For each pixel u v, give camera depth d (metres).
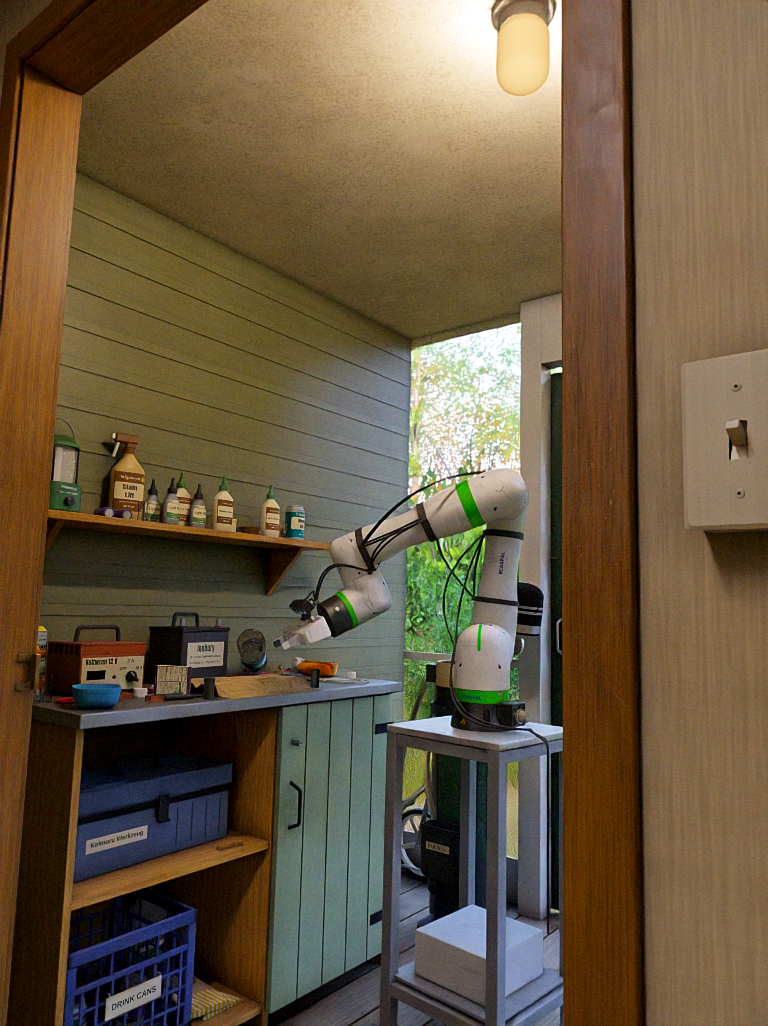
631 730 0.529
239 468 2.562
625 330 0.565
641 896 0.524
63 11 1.232
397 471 3.271
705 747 0.509
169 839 1.828
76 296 2.121
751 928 0.480
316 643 2.808
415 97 1.790
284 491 2.724
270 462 2.677
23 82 1.329
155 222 2.345
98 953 1.598
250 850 1.902
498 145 1.966
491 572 2.037
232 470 2.537
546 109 1.820
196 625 2.252
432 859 2.414
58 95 1.379
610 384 0.568
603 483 0.562
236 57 1.675
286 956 1.942
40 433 1.317
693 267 0.550
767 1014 0.469
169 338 2.363
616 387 0.564
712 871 0.498
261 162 2.071
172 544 2.330
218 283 2.533
